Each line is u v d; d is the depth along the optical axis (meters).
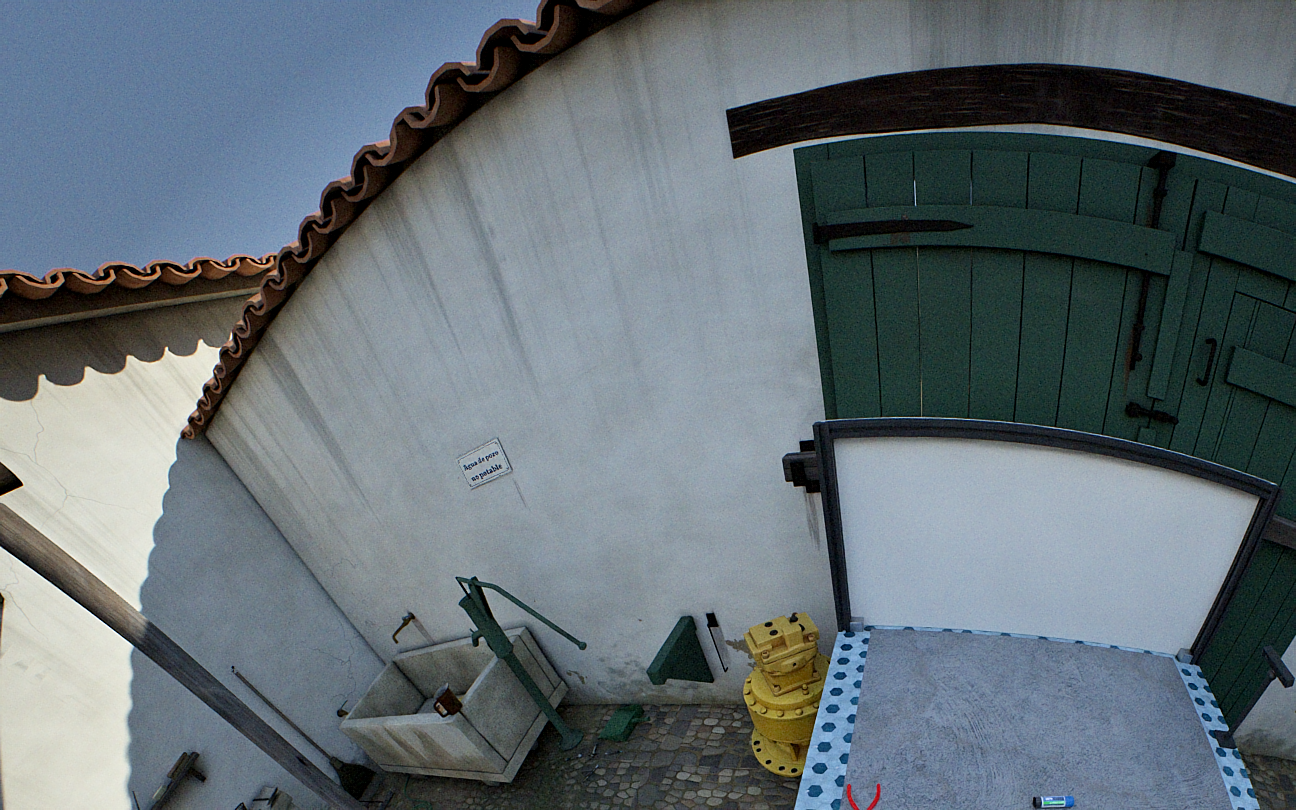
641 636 2.035
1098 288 0.611
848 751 1.113
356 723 1.832
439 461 1.165
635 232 0.592
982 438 0.818
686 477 1.337
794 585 1.711
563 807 2.120
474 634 1.687
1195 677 1.183
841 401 1.040
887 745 1.112
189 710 0.975
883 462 0.938
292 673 1.609
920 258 0.648
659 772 2.178
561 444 1.194
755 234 0.631
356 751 2.219
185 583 0.814
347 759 2.148
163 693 0.823
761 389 1.056
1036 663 1.240
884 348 0.886
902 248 0.630
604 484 1.355
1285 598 1.178
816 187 0.500
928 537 1.101
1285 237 0.318
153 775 0.815
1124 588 1.100
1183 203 0.360
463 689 2.398
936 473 0.943
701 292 0.777
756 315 0.847
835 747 1.124
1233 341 0.589
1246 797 0.941
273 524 1.198
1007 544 1.076
